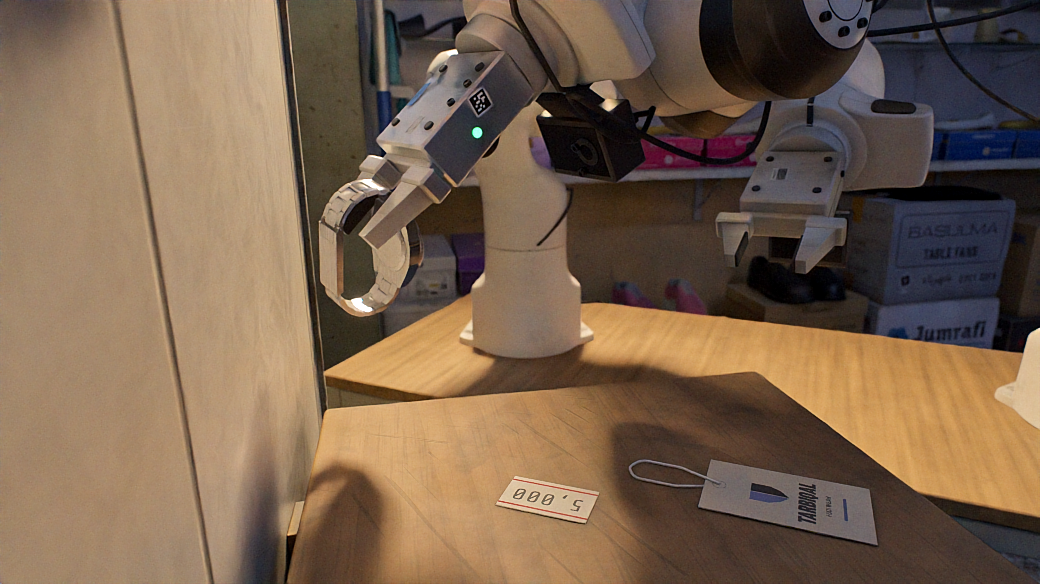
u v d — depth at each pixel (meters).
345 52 1.260
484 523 0.299
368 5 1.735
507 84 0.374
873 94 0.572
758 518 0.298
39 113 0.127
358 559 0.276
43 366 0.123
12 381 0.113
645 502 0.313
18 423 0.114
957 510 0.553
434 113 0.370
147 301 0.174
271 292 0.333
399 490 0.324
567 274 0.885
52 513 0.123
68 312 0.133
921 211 1.856
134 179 0.170
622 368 0.825
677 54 0.406
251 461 0.272
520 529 0.294
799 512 0.302
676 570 0.268
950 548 0.279
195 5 0.233
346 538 0.289
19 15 0.122
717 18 0.366
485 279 0.878
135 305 0.166
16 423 0.114
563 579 0.263
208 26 0.248
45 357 0.124
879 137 0.516
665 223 2.088
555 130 0.454
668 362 0.842
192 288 0.211
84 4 0.148
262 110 0.338
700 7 0.380
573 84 0.405
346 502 0.315
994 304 1.982
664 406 0.411
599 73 0.379
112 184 0.157
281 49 0.407
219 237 0.245
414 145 0.359
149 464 0.169
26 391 0.117
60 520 0.126
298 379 0.396
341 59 1.262
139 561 0.159
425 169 0.350
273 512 0.307
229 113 0.271
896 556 0.275
